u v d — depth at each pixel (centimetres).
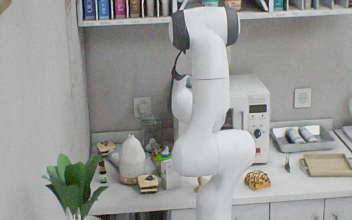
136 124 277.0
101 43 264.5
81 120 230.6
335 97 282.4
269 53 273.1
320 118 284.8
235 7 237.6
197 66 163.2
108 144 265.6
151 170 250.2
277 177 241.1
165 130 277.7
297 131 279.3
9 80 96.0
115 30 263.4
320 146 263.5
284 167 249.4
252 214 230.8
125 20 231.4
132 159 234.6
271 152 263.7
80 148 220.9
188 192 231.3
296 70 276.7
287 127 278.7
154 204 224.4
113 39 264.5
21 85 106.4
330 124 284.7
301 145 262.1
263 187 232.7
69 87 190.3
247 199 227.5
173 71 198.3
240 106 240.2
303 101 280.5
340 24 272.3
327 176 240.0
